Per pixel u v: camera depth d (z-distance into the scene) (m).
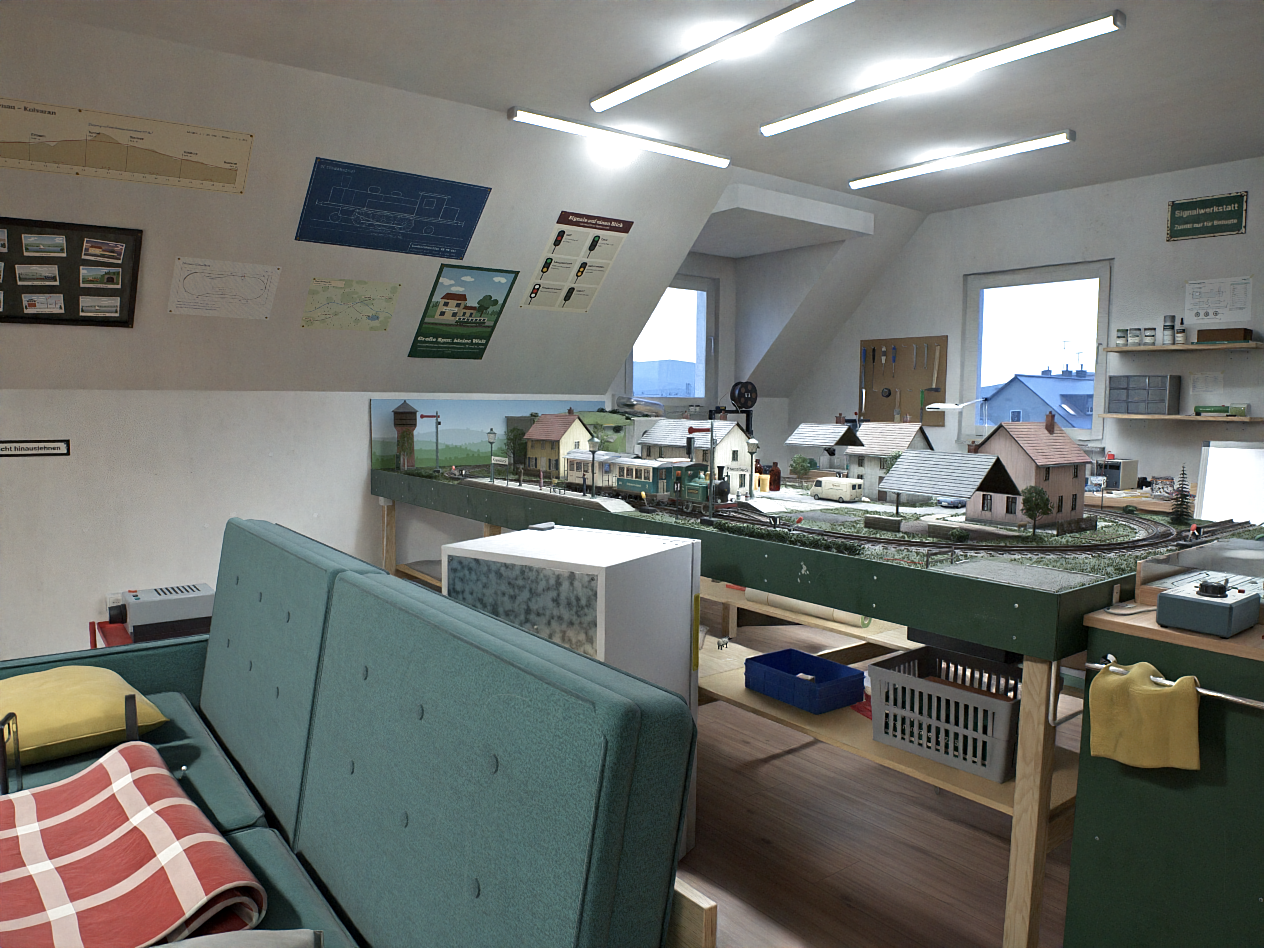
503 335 4.588
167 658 2.277
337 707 1.519
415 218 3.771
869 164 4.275
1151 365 4.367
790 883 2.177
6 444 3.539
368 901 1.324
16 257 3.120
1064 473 2.619
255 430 4.156
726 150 4.079
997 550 2.099
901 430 3.203
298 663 1.711
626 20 2.674
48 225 3.073
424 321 4.268
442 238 3.923
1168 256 4.271
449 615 1.322
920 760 2.097
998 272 5.062
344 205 3.572
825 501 3.198
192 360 3.842
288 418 4.246
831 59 2.959
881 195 4.912
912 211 5.268
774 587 2.243
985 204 5.055
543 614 1.973
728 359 5.985
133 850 1.316
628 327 4.977
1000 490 2.442
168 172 3.137
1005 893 2.122
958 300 5.232
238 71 2.974
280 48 2.880
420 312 4.214
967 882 2.175
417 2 2.549
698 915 1.015
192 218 3.323
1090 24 2.561
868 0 2.507
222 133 3.117
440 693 1.219
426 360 4.485
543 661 1.070
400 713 1.313
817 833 2.438
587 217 4.199
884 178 4.398
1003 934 1.951
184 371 3.869
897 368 5.592
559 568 1.940
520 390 4.999
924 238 5.397
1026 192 4.757
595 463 3.114
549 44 2.863
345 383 4.362
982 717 1.980
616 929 0.935
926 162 4.188
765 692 2.569
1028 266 4.866
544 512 3.132
